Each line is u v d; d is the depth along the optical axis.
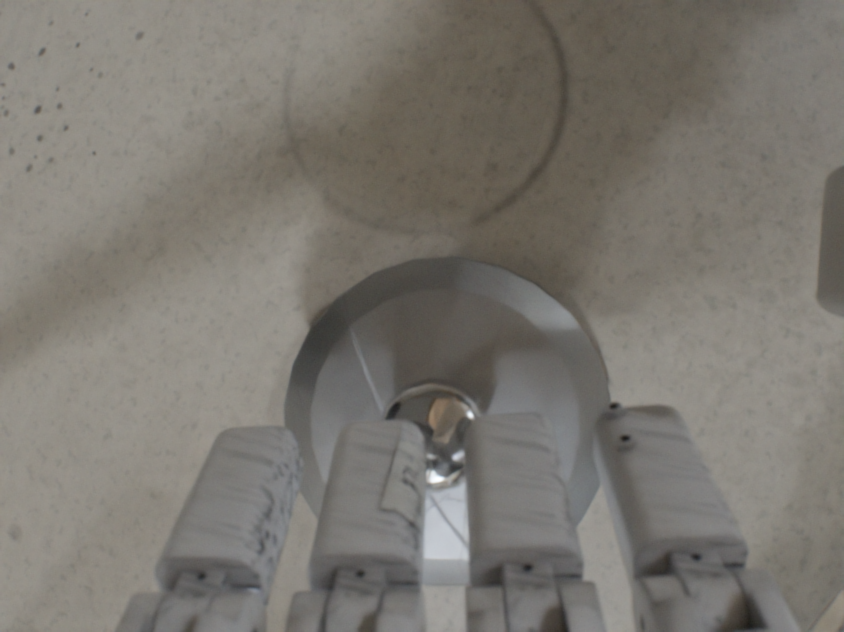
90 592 0.151
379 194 0.145
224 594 0.077
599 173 0.140
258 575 0.082
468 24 0.144
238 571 0.081
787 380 0.134
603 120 0.140
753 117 0.136
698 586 0.072
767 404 0.134
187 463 0.149
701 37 0.138
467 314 0.133
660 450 0.091
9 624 0.154
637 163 0.139
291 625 0.071
